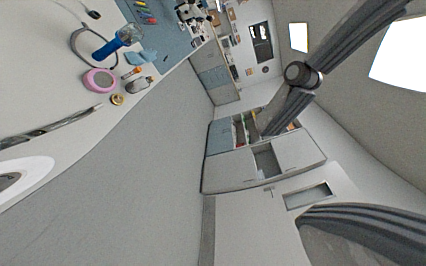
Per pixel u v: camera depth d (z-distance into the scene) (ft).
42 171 0.325
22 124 0.414
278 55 10.890
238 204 3.931
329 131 5.431
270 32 9.674
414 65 2.166
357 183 3.293
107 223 1.649
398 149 2.926
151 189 2.560
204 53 8.328
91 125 0.578
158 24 1.748
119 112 0.796
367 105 3.531
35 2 0.544
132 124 2.843
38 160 0.324
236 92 10.536
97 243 1.551
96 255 1.537
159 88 4.521
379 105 3.087
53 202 1.361
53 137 0.450
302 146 4.539
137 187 2.254
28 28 0.497
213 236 3.225
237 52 10.404
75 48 0.591
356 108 4.097
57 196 1.383
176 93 5.663
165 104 4.578
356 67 3.630
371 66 2.962
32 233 1.275
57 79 0.505
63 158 0.455
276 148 4.926
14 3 0.502
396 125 2.793
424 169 2.680
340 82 4.712
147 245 2.004
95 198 1.609
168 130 4.218
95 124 0.600
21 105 0.423
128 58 1.006
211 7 7.405
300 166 3.913
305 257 2.445
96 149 1.817
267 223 3.141
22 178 0.307
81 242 1.461
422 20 1.968
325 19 4.307
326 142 5.046
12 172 0.302
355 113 4.203
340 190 3.126
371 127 3.530
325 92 6.071
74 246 1.426
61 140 0.463
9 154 0.390
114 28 0.922
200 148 6.031
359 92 3.778
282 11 7.523
